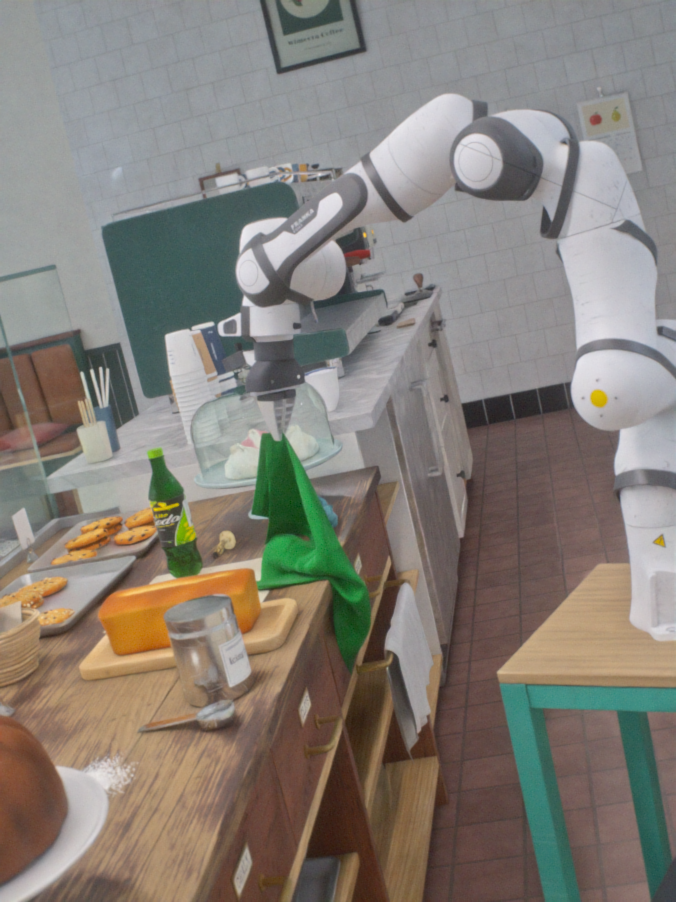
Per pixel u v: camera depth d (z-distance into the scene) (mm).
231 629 1450
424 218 6390
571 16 6038
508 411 6567
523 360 6496
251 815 1285
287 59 6277
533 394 6525
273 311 1809
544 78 6131
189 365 2649
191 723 1413
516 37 6101
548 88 6140
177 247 3090
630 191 1455
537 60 6114
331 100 6309
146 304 3138
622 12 5997
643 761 1864
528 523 4633
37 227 6698
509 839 2469
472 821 2576
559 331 6432
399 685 2153
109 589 2059
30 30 6438
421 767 2612
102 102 6479
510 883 2310
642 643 1514
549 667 1512
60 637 1869
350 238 4046
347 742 1814
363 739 2243
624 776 2605
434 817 2631
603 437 5704
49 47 6446
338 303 4105
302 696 1597
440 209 6367
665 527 1503
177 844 1129
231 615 1462
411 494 3171
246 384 1825
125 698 1543
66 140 6557
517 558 4253
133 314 3149
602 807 2502
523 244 6349
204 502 2589
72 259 6714
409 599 2287
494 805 2620
